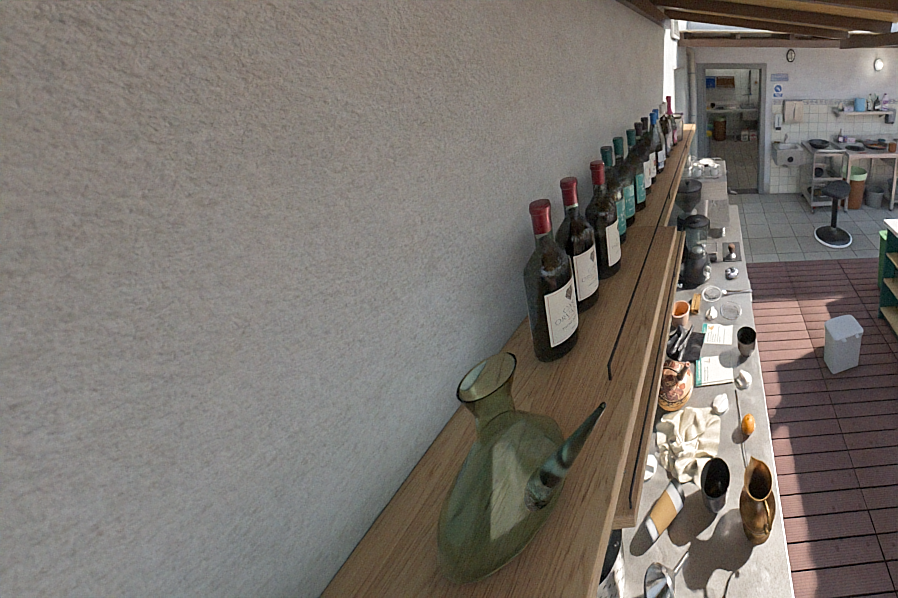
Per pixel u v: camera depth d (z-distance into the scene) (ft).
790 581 2.421
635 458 2.267
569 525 1.135
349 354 1.073
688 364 3.587
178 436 0.732
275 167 0.897
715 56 14.270
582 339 1.884
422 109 1.347
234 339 0.818
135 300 0.680
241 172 0.833
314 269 0.982
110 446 0.650
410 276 1.289
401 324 1.250
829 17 5.968
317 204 0.990
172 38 0.728
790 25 7.945
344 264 1.061
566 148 2.637
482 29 1.697
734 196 15.455
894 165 13.628
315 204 0.986
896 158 13.505
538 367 1.712
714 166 7.367
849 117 15.292
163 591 0.711
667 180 4.334
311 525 0.970
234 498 0.816
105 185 0.647
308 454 0.964
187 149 0.748
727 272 5.770
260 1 0.870
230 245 0.813
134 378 0.678
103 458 0.643
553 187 2.422
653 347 3.136
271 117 0.890
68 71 0.611
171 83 0.727
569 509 1.175
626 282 2.363
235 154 0.822
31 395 0.576
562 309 1.722
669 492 2.777
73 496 0.613
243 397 0.833
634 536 2.645
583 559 1.058
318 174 0.994
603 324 1.990
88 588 0.627
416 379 1.311
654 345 3.158
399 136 1.248
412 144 1.302
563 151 2.585
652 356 3.042
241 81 0.834
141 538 0.684
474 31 1.641
